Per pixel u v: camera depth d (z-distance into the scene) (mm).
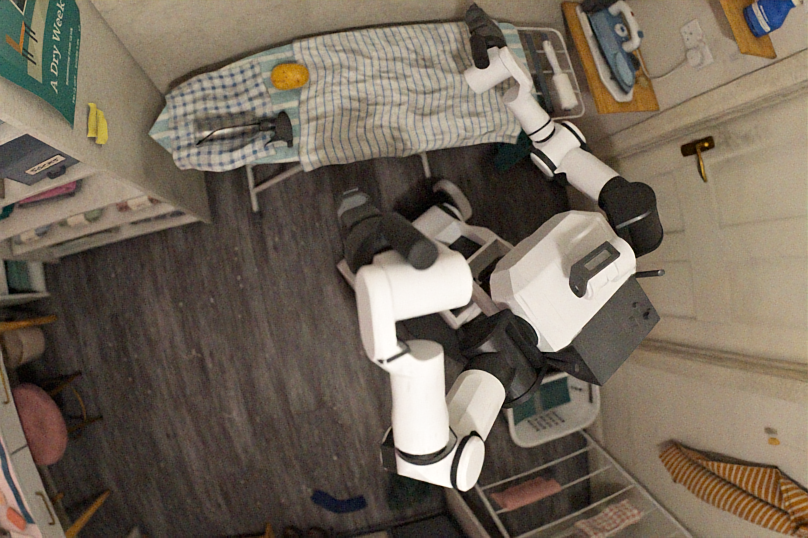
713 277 1337
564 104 1271
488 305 1215
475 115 1244
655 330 1709
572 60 1744
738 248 1199
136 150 1044
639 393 1746
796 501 793
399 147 1208
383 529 2014
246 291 1943
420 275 509
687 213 1416
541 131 1056
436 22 1345
